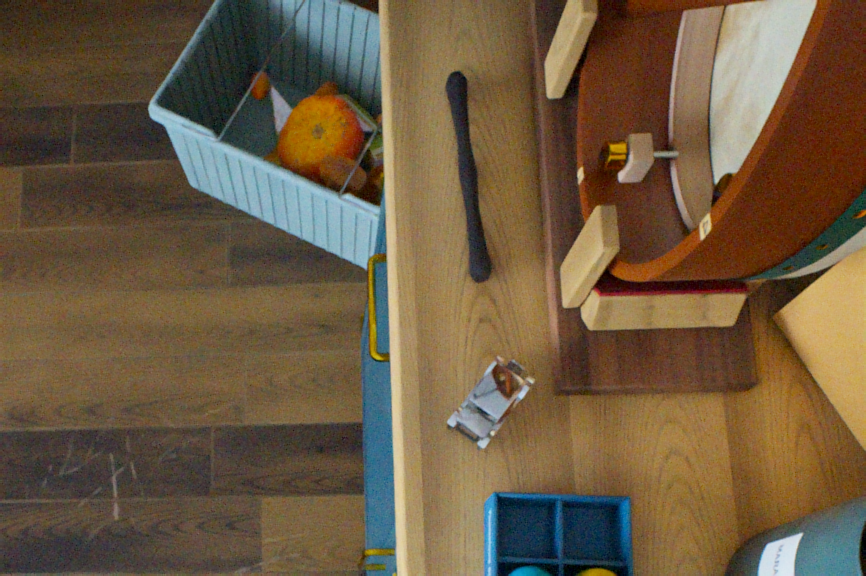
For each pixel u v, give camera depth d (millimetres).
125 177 1648
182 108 1484
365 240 1469
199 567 1489
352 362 1545
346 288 1573
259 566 1482
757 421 624
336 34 1488
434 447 636
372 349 789
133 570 1495
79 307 1600
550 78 656
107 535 1511
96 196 1644
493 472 630
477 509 625
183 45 1697
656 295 593
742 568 576
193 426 1540
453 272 662
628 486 621
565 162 657
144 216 1629
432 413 641
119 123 1672
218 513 1505
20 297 1612
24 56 1716
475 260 644
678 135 630
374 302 798
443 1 710
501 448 633
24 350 1590
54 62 1709
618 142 616
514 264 661
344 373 1541
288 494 1504
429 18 708
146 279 1603
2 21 1736
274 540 1490
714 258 474
